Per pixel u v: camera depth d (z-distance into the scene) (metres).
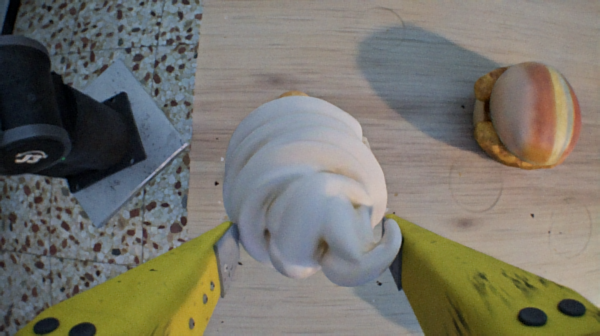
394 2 0.349
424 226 0.321
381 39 0.343
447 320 0.055
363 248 0.090
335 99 0.333
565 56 0.351
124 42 1.270
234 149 0.138
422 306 0.070
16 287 1.133
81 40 1.267
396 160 0.328
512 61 0.346
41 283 1.141
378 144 0.329
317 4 0.346
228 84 0.332
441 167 0.328
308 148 0.109
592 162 0.335
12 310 1.119
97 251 1.168
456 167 0.329
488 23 0.351
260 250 0.117
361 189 0.110
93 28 1.275
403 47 0.343
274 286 0.310
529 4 0.357
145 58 1.264
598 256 0.322
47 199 1.183
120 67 0.320
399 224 0.098
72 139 0.216
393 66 0.339
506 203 0.326
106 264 1.164
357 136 0.131
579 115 0.260
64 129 0.209
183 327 0.063
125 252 1.172
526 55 0.348
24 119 0.167
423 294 0.070
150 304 0.054
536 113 0.253
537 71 0.262
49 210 1.179
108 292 0.056
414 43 0.344
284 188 0.107
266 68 0.335
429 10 0.349
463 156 0.330
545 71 0.261
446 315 0.056
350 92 0.335
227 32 0.339
